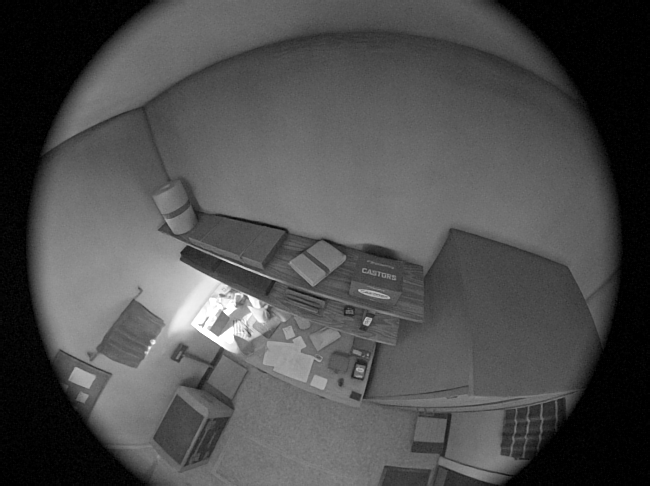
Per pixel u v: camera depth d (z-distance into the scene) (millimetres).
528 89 204
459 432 998
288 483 914
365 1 152
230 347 1311
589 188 219
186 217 932
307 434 1344
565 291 329
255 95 504
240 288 1065
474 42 186
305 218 832
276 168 698
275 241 823
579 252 345
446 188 512
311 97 468
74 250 459
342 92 432
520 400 248
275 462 1085
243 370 1790
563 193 298
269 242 818
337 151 571
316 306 949
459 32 173
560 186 295
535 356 228
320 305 969
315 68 399
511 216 455
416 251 730
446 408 569
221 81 484
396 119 437
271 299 1016
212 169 819
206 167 823
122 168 665
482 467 489
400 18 192
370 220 715
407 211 627
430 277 722
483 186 449
